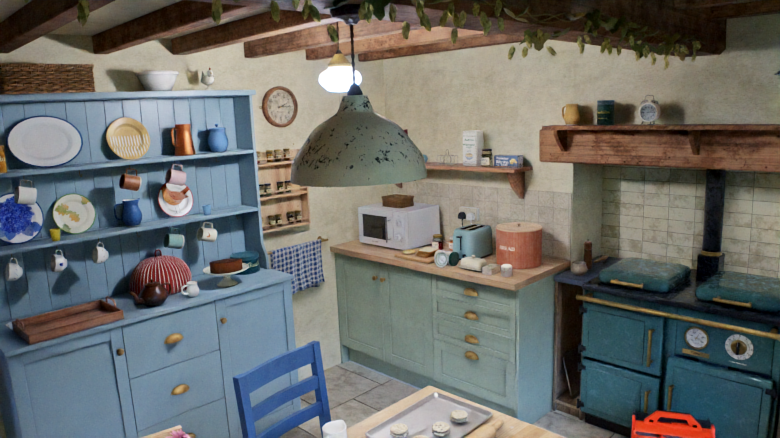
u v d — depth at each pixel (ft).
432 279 11.720
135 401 9.176
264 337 10.874
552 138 11.381
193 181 11.081
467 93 12.729
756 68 8.754
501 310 10.622
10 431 8.745
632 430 8.761
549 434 6.135
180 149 10.369
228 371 10.357
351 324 13.841
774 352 8.477
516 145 12.061
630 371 10.058
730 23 8.907
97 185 9.827
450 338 11.623
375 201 14.650
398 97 14.193
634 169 11.684
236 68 11.554
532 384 10.982
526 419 10.962
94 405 8.740
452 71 12.921
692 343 9.335
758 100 8.807
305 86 12.789
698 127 8.995
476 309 11.035
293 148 12.729
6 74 7.965
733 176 10.391
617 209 12.071
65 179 9.450
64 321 8.875
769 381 8.465
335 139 3.834
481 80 12.417
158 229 10.679
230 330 10.340
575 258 11.681
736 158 9.108
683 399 9.413
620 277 10.249
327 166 3.763
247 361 10.655
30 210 9.062
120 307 9.543
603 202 12.268
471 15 4.542
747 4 7.991
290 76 12.484
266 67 12.041
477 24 5.049
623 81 10.276
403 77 13.975
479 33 9.455
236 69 11.556
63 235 9.379
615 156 10.536
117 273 10.214
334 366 14.164
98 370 8.741
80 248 9.725
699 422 8.819
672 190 11.212
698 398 9.233
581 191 11.585
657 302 9.575
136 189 9.750
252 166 11.378
